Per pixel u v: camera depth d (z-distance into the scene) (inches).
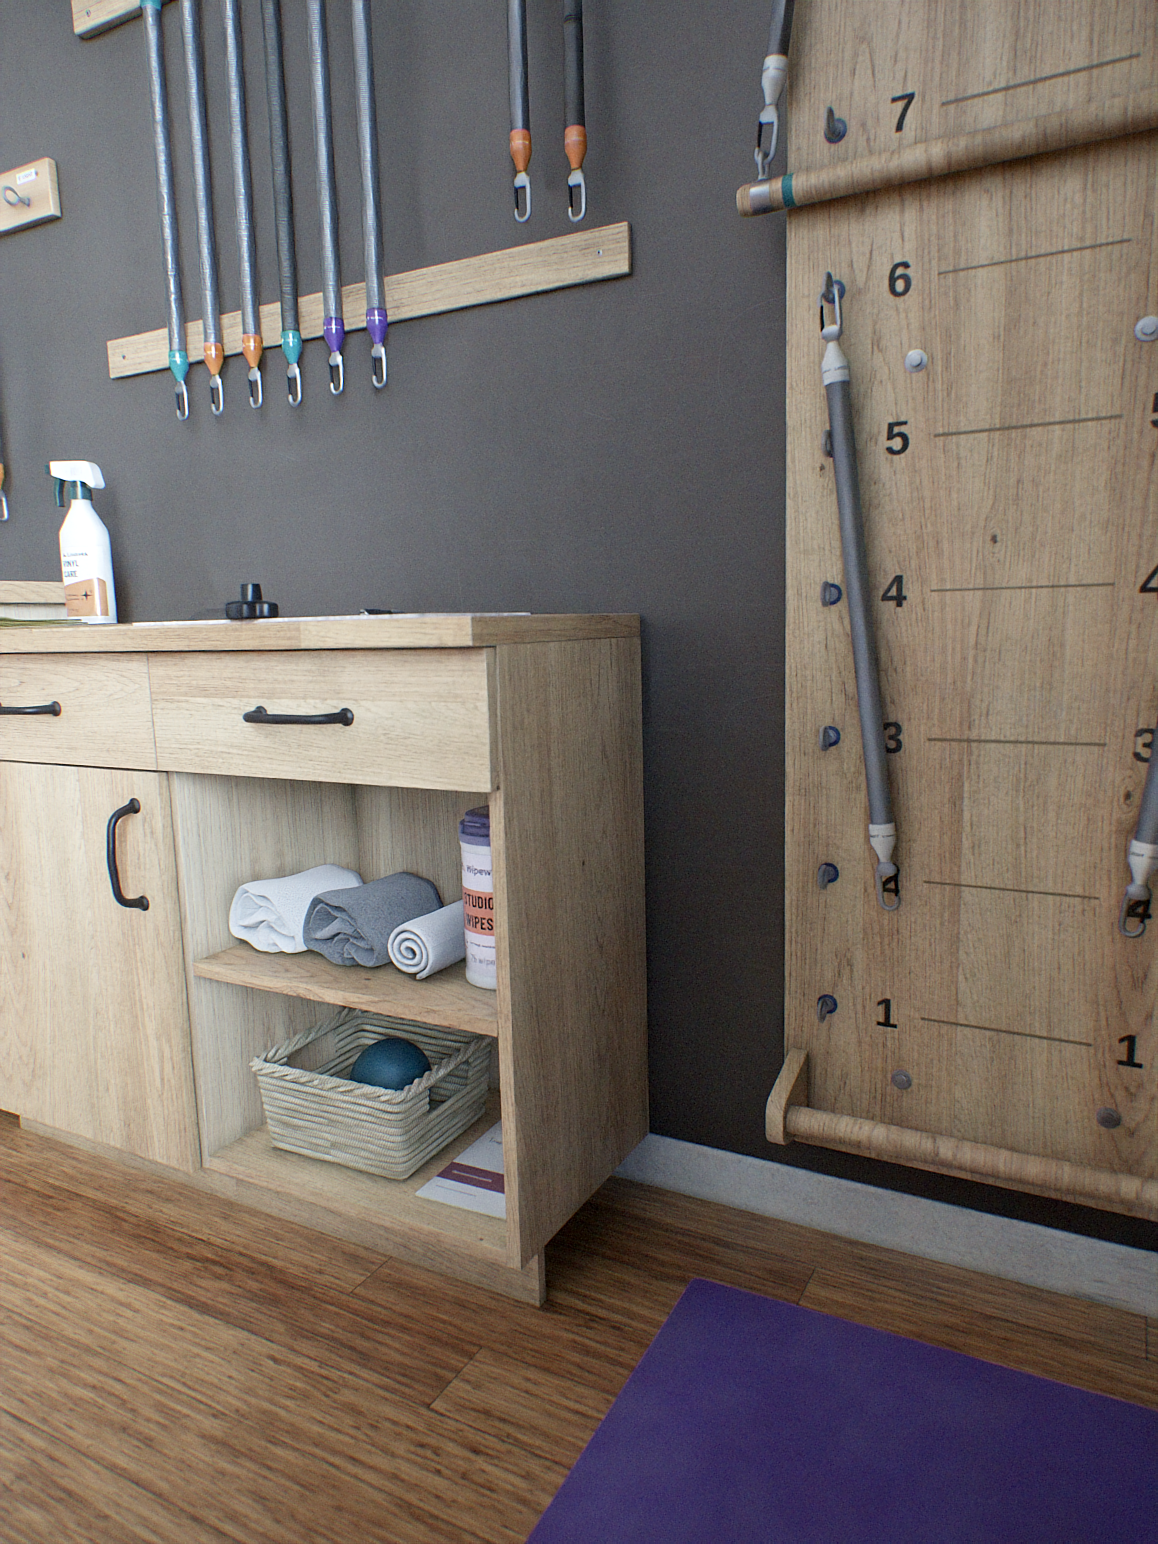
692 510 50.57
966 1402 40.06
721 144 47.40
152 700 49.47
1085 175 39.45
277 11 55.97
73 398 70.84
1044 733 42.93
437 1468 38.06
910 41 41.67
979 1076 46.22
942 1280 48.01
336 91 57.04
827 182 42.50
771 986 52.14
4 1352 44.82
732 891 52.43
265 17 55.79
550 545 54.64
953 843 45.32
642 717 53.48
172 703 48.83
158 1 59.98
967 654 43.94
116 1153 60.64
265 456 63.27
